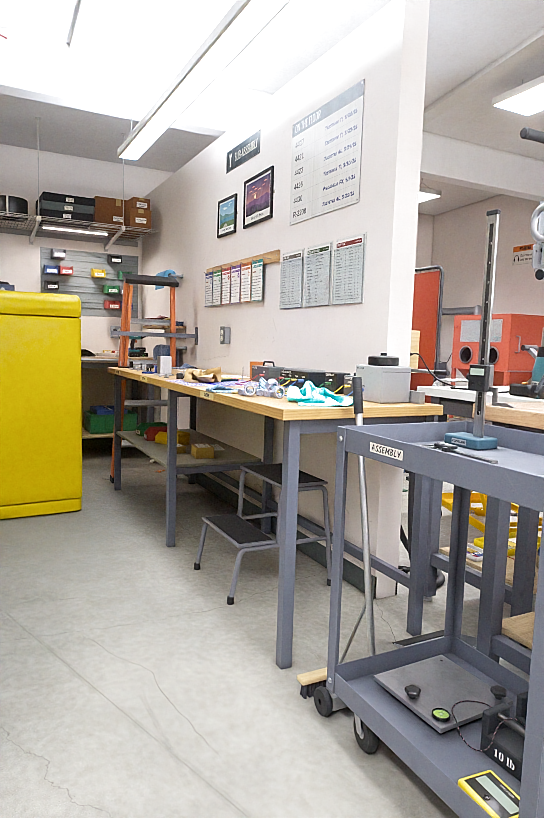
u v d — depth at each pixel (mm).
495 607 1758
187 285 4535
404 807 1366
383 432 1590
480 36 3493
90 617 2246
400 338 2402
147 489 4195
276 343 3234
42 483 3473
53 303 3418
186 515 3600
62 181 5304
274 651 2041
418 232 7168
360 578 2568
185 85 2522
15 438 3376
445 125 4599
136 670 1897
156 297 5294
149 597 2437
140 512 3632
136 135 3168
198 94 2609
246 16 1974
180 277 4631
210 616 2286
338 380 2419
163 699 1748
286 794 1394
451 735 1412
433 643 1760
